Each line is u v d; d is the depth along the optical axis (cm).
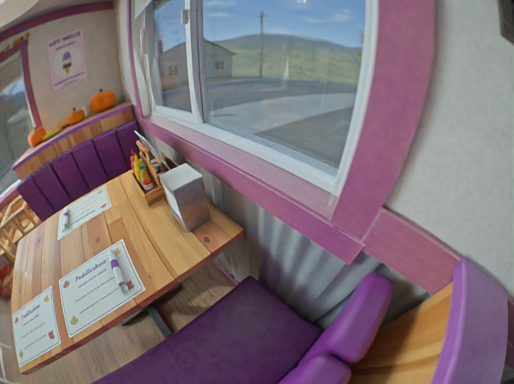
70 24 51.9
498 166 8.3
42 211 77.4
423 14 7.0
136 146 124.2
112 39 94.8
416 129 16.5
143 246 55.3
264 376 44.7
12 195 71.7
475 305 8.5
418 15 7.6
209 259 56.0
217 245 57.4
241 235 63.6
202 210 61.5
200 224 63.9
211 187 72.1
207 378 43.1
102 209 68.3
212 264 130.9
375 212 26.5
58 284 36.6
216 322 61.5
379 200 25.1
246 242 71.4
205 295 111.5
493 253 10.4
